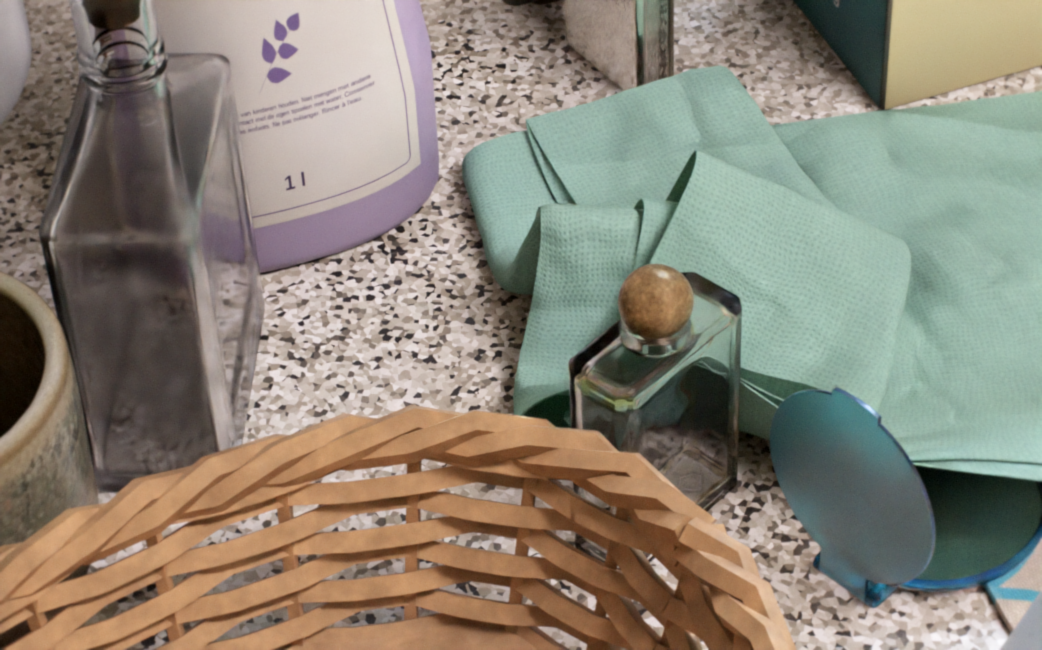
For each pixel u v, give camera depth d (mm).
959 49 819
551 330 735
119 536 618
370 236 784
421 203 793
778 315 723
